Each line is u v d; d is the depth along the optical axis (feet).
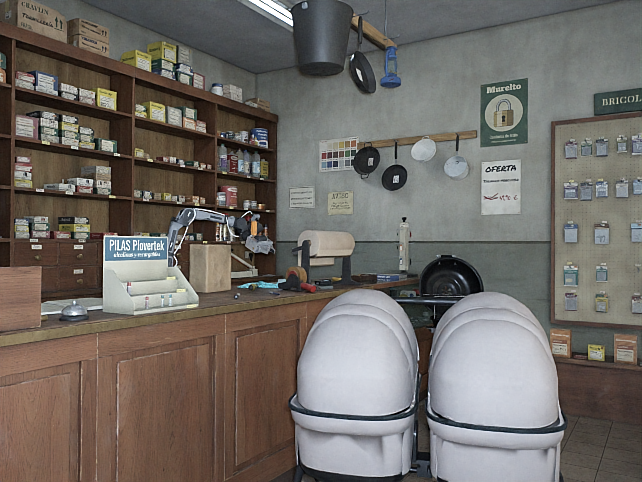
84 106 12.172
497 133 14.313
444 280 12.797
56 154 12.455
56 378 5.382
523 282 13.949
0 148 10.953
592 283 13.023
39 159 12.118
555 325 13.540
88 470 5.648
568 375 12.554
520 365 4.643
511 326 4.953
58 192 11.592
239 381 7.690
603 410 12.171
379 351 5.015
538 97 13.797
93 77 13.257
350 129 16.642
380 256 16.074
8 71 10.823
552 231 13.477
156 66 14.152
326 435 5.011
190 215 8.870
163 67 14.135
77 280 11.950
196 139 15.925
